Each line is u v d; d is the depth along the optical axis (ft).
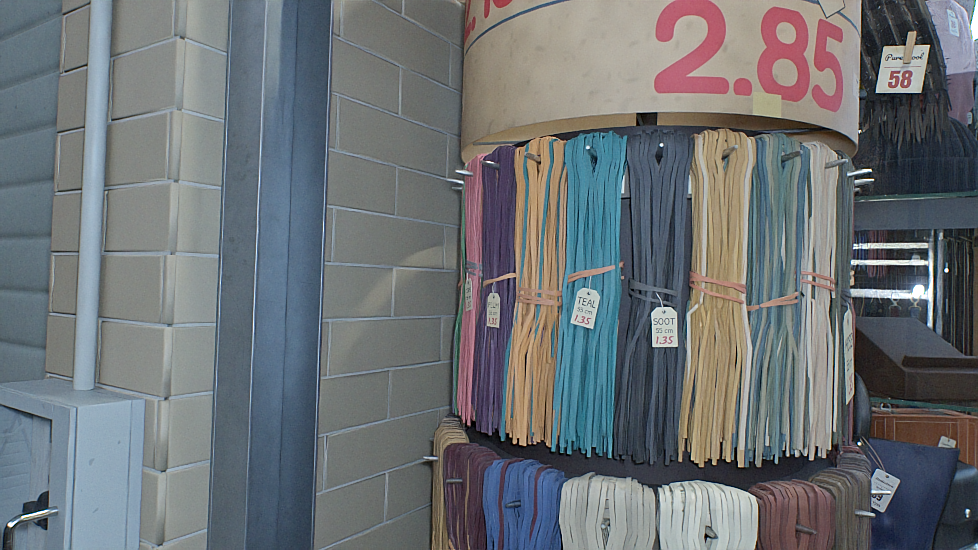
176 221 1.846
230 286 1.919
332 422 2.356
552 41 1.861
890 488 3.271
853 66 1.961
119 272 1.968
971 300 6.956
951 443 4.509
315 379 2.064
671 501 1.675
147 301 1.876
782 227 1.773
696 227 1.773
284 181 2.141
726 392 1.769
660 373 1.748
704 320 1.738
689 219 1.860
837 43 1.870
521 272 1.927
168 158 1.844
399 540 2.675
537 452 2.018
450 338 2.952
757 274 1.772
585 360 1.827
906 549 3.233
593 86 1.791
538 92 1.885
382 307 2.570
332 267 2.346
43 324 2.831
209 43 1.925
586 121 3.114
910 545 3.228
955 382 3.574
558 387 1.826
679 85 1.726
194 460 1.903
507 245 1.982
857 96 2.019
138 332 1.897
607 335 1.795
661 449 1.759
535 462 1.869
